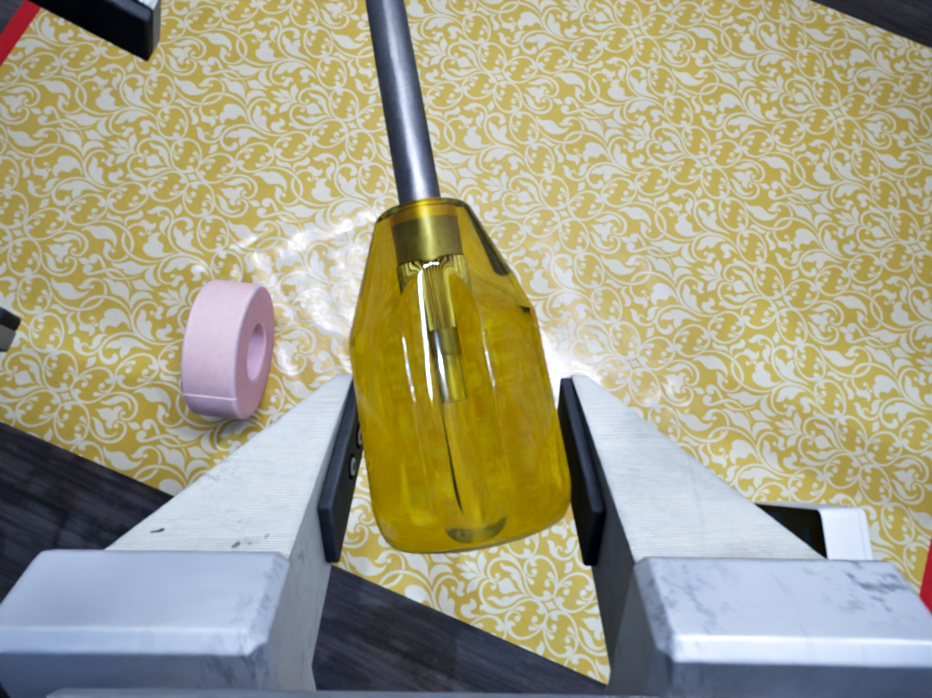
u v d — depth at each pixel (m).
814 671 0.057
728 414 0.358
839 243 0.387
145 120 0.373
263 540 0.072
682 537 0.073
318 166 0.374
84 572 0.064
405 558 0.328
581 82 0.400
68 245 0.353
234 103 0.379
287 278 0.357
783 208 0.390
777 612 0.060
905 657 0.057
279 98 0.382
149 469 0.329
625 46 0.408
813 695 0.059
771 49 0.415
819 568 0.064
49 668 0.060
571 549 0.335
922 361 0.373
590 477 0.088
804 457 0.355
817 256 0.384
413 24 0.400
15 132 0.365
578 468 0.092
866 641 0.057
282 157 0.374
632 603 0.067
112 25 0.088
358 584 0.325
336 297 0.357
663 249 0.378
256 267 0.357
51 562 0.065
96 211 0.358
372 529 0.330
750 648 0.057
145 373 0.340
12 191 0.357
